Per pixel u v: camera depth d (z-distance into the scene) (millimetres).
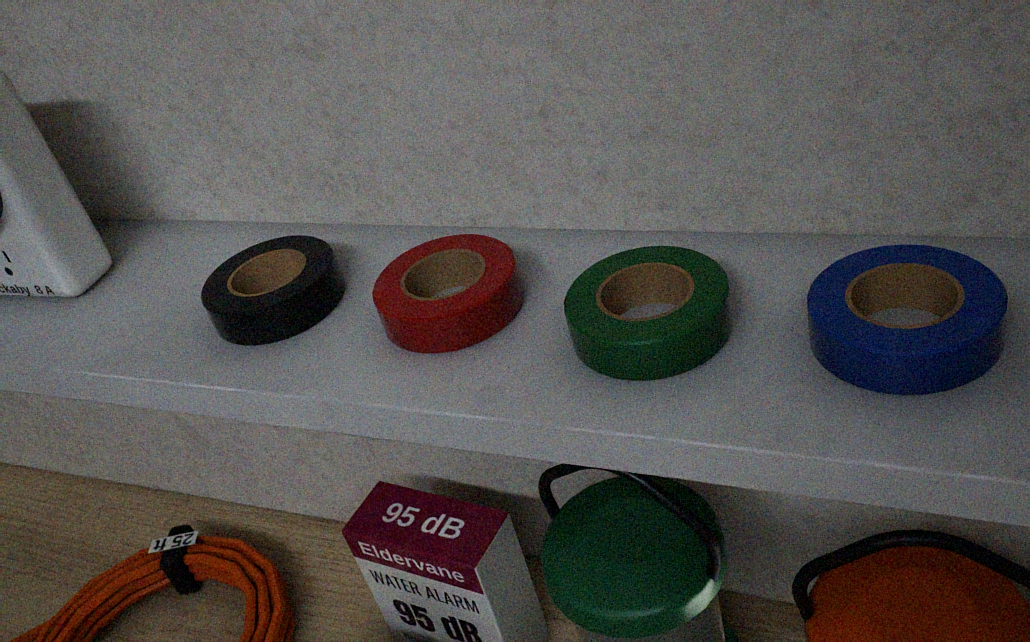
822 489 320
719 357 361
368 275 465
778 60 371
